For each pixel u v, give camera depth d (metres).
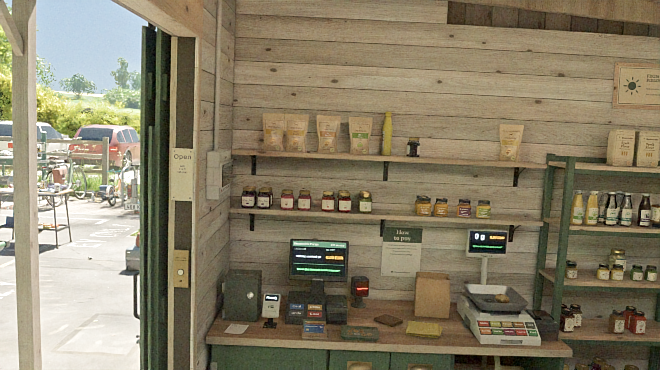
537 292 2.908
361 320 2.626
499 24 2.877
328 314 2.551
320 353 2.368
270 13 2.788
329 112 2.846
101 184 12.831
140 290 2.091
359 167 2.880
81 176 12.984
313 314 2.544
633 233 2.632
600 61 2.820
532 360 2.712
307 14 2.790
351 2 2.783
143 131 2.022
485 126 2.857
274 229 2.916
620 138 2.651
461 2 2.864
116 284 5.887
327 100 2.839
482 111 2.848
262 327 2.476
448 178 2.888
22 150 2.868
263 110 2.844
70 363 3.949
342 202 2.718
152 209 2.070
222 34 2.470
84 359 4.029
